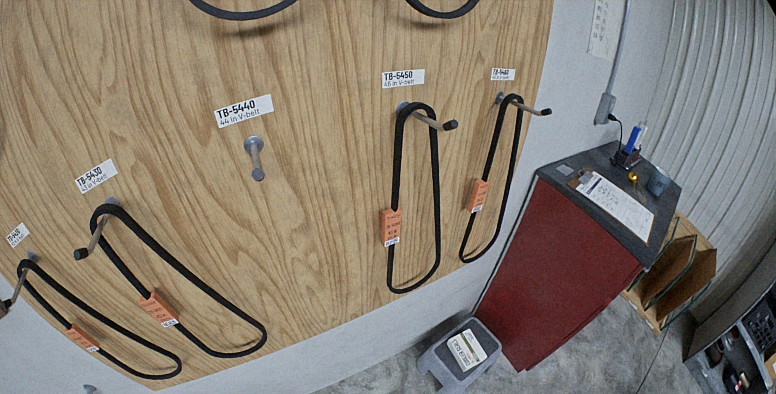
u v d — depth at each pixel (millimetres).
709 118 689
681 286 1106
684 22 526
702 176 881
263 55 253
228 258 414
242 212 376
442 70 376
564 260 752
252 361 703
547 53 465
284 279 514
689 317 1099
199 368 569
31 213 153
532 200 812
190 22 183
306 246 487
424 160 488
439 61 362
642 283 1385
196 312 449
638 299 1299
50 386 294
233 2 193
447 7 302
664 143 1120
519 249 942
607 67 607
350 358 1024
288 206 412
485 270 1097
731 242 706
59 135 148
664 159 1161
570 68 532
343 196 454
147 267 334
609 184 691
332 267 561
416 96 389
